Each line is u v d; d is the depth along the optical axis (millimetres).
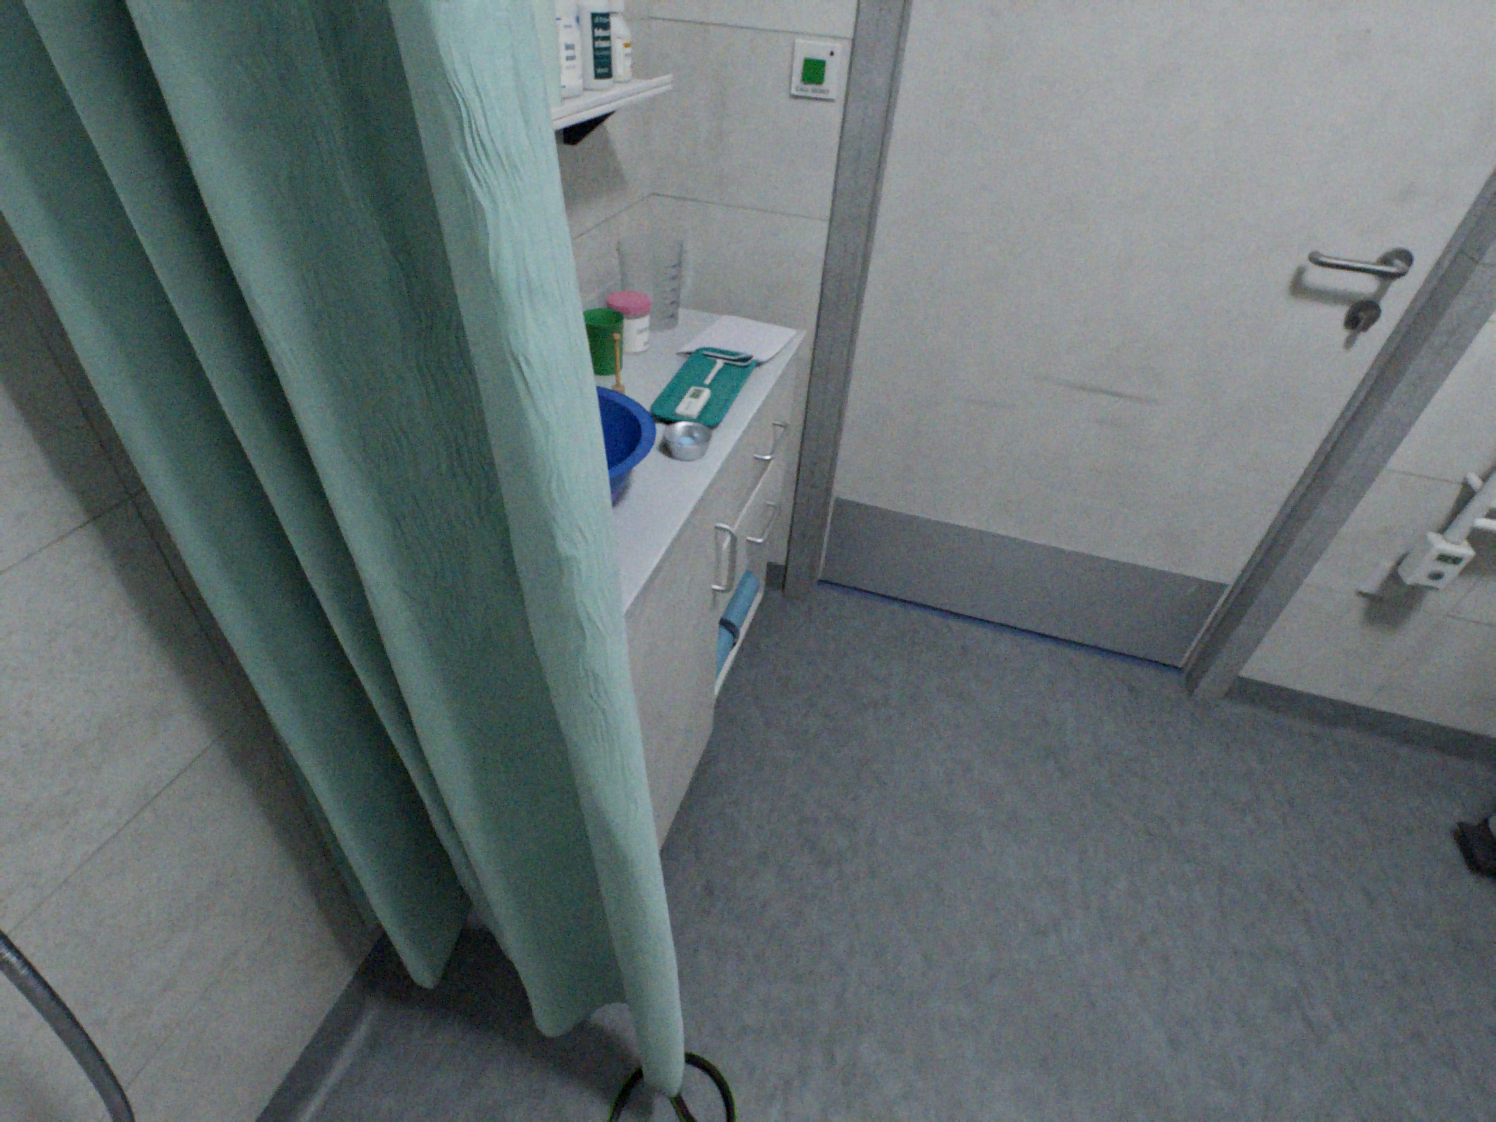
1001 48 1339
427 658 648
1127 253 1471
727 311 1691
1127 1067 1275
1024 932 1441
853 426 1866
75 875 721
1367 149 1276
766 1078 1230
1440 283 1329
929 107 1423
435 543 606
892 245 1588
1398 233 1330
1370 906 1526
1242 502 1695
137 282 516
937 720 1826
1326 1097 1259
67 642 662
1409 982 1414
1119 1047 1298
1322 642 1746
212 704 826
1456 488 1468
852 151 1415
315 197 439
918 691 1893
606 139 1352
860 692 1879
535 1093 1194
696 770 1674
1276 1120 1229
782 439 1355
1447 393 1378
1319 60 1228
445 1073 1207
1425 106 1224
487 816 795
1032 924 1454
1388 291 1384
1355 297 1405
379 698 738
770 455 1309
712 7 1356
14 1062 707
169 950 850
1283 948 1449
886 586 2131
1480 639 1632
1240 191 1361
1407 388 1380
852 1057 1261
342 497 536
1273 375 1523
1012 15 1308
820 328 1637
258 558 665
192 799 830
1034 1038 1300
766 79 1398
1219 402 1583
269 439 551
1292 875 1568
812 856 1534
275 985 1038
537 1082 1206
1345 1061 1303
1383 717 1814
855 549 2086
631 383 1244
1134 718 1870
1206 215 1397
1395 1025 1354
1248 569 1761
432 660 652
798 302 1631
